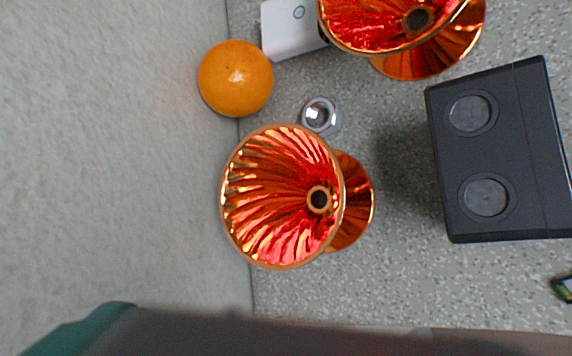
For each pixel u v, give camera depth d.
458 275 0.327
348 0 0.333
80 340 0.076
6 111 0.262
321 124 0.406
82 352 0.074
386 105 0.373
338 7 0.328
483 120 0.240
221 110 0.410
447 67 0.345
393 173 0.363
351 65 0.396
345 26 0.324
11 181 0.256
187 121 0.401
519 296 0.305
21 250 0.254
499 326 0.310
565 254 0.294
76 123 0.300
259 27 0.448
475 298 0.319
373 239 0.366
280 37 0.405
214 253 0.398
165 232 0.351
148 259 0.331
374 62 0.380
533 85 0.227
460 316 0.324
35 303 0.255
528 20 0.322
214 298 0.387
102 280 0.294
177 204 0.369
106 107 0.324
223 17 0.491
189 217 0.378
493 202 0.233
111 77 0.334
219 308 0.390
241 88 0.388
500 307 0.311
